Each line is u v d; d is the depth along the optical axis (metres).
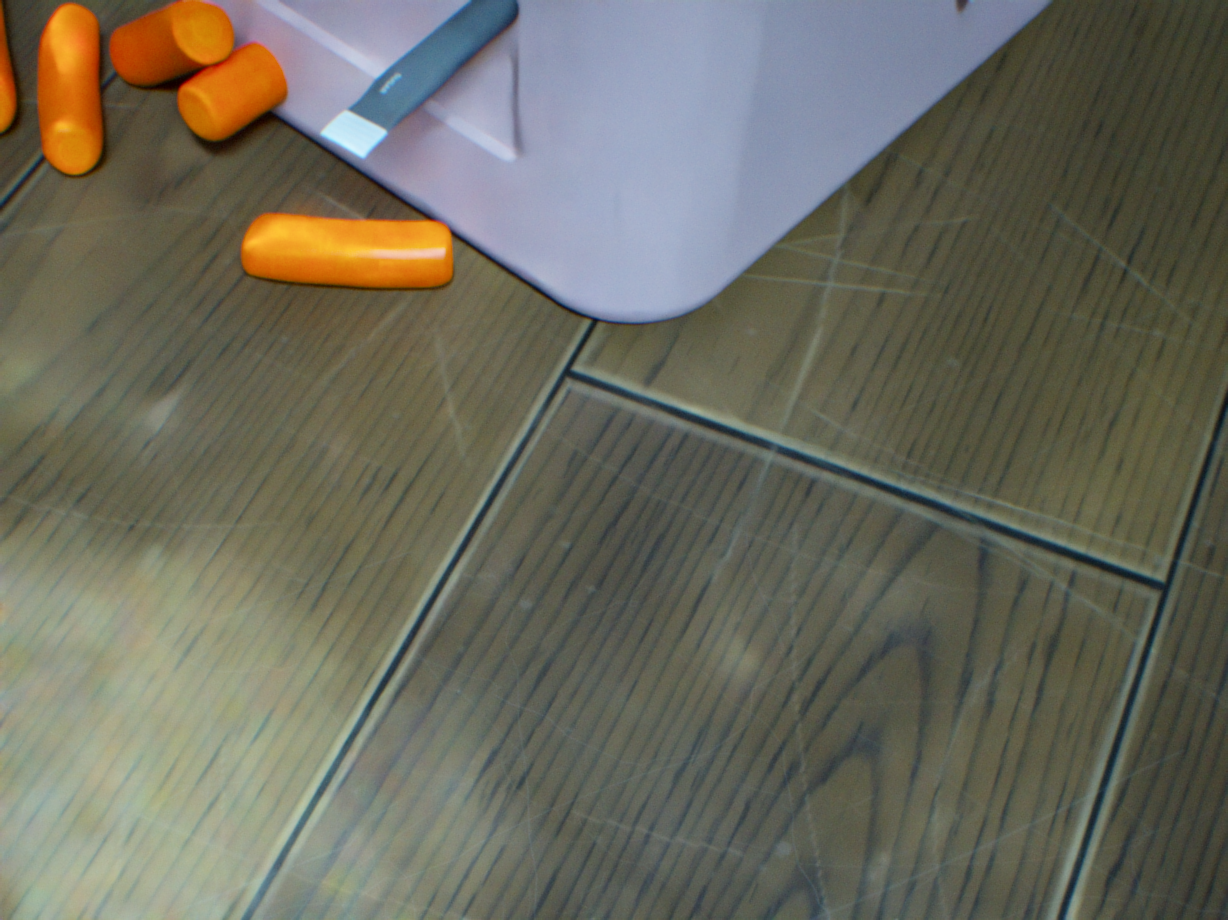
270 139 0.419
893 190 0.422
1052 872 0.332
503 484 0.371
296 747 0.337
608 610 0.357
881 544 0.369
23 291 0.391
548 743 0.340
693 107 0.332
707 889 0.327
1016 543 0.371
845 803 0.337
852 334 0.398
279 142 0.419
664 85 0.326
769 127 0.356
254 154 0.416
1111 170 0.429
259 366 0.384
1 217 0.402
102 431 0.373
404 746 0.338
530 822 0.332
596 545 0.365
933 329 0.400
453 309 0.395
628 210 0.356
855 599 0.361
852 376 0.391
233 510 0.364
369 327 0.391
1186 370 0.398
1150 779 0.343
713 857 0.330
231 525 0.362
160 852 0.325
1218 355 0.400
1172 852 0.336
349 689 0.344
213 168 0.413
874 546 0.368
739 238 0.381
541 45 0.331
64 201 0.406
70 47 0.407
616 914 0.323
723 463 0.377
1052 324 0.402
